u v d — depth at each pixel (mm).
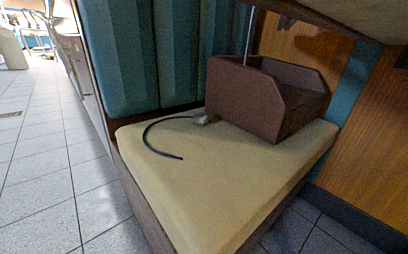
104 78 434
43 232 628
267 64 679
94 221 676
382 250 631
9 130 1267
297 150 418
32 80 2661
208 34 583
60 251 575
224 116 536
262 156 382
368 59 526
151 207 350
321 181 746
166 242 309
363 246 646
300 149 424
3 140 1146
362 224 659
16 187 803
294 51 690
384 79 516
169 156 357
